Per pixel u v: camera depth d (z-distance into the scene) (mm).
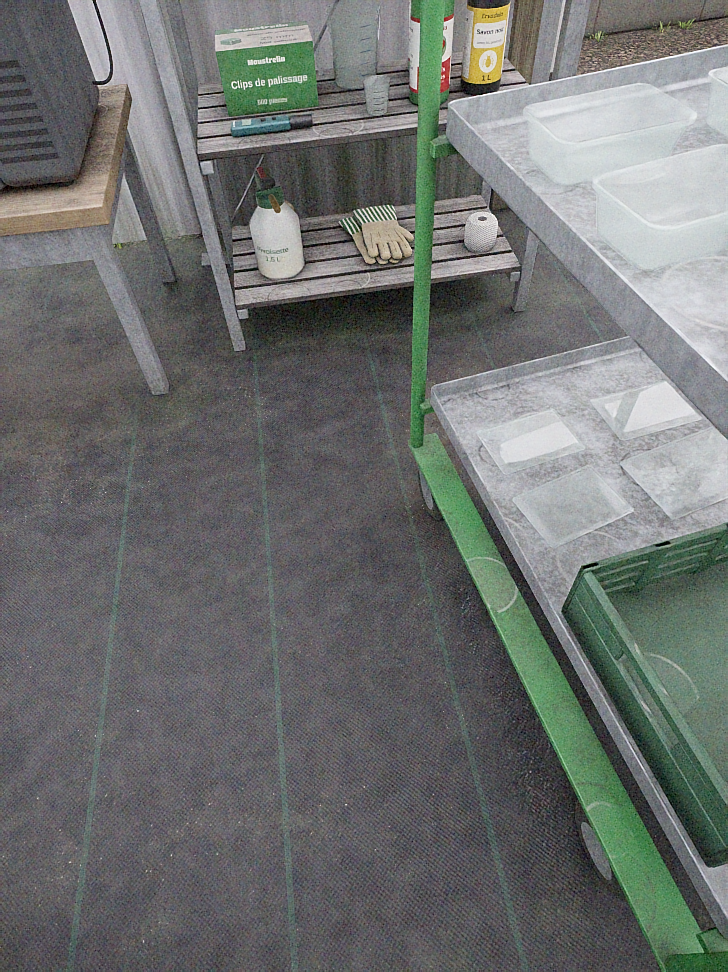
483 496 930
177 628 1140
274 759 988
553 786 942
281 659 1091
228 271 1876
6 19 973
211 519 1293
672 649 771
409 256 1596
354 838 913
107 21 1544
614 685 724
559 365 1109
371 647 1096
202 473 1374
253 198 1925
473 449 1006
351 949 835
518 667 899
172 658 1104
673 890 727
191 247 1973
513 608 957
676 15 2916
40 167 1133
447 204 1778
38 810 963
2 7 962
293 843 914
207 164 1264
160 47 1104
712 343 481
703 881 607
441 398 1082
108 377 1597
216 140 1282
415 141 1867
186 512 1308
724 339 483
